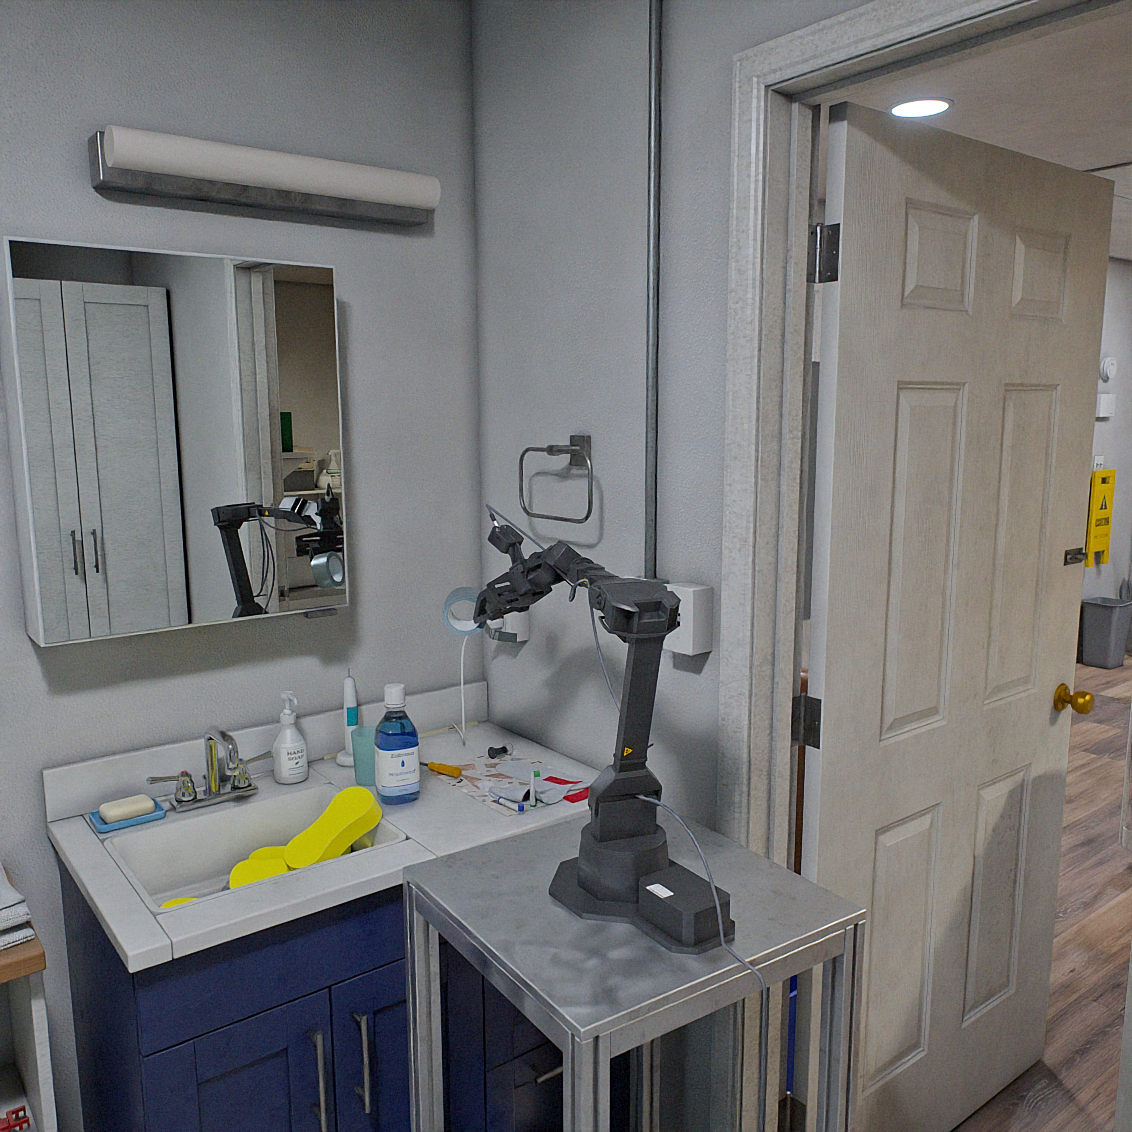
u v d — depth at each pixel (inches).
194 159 64.64
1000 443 75.91
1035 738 85.14
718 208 62.14
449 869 58.43
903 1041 77.94
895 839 73.67
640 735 53.15
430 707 86.15
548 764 78.98
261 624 76.63
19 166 63.00
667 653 70.13
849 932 53.00
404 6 77.48
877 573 67.86
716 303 63.09
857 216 61.79
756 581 62.79
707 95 61.91
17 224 63.33
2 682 66.09
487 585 63.77
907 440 68.18
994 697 80.44
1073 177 77.30
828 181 61.47
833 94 57.51
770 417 61.62
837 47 53.56
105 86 65.42
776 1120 70.65
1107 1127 85.65
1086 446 84.19
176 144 63.86
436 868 58.57
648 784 54.55
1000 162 70.80
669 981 46.91
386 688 70.53
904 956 76.42
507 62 77.94
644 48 65.85
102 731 70.40
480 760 79.85
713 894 49.93
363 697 82.88
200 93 69.09
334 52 74.53
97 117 65.36
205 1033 56.16
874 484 66.38
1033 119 117.93
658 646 51.00
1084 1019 100.74
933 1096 81.98
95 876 60.36
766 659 64.31
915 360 67.48
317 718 79.68
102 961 59.97
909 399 67.91
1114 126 121.06
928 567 71.70
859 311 63.09
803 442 63.86
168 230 68.92
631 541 71.98
